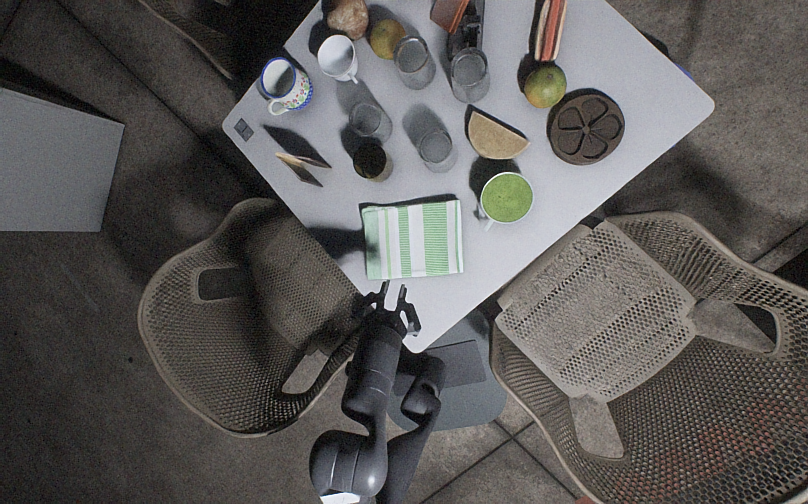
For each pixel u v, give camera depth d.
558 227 0.760
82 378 2.181
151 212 1.955
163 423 2.044
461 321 1.268
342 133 0.867
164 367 0.983
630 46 0.703
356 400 0.507
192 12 1.798
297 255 1.255
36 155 1.652
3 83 1.671
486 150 0.759
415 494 1.682
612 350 1.017
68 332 2.183
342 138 0.868
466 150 0.797
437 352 1.289
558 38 0.708
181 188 1.893
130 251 2.013
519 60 0.756
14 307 2.289
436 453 1.641
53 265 2.174
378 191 0.855
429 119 0.812
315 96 0.878
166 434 2.044
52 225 1.822
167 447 2.049
